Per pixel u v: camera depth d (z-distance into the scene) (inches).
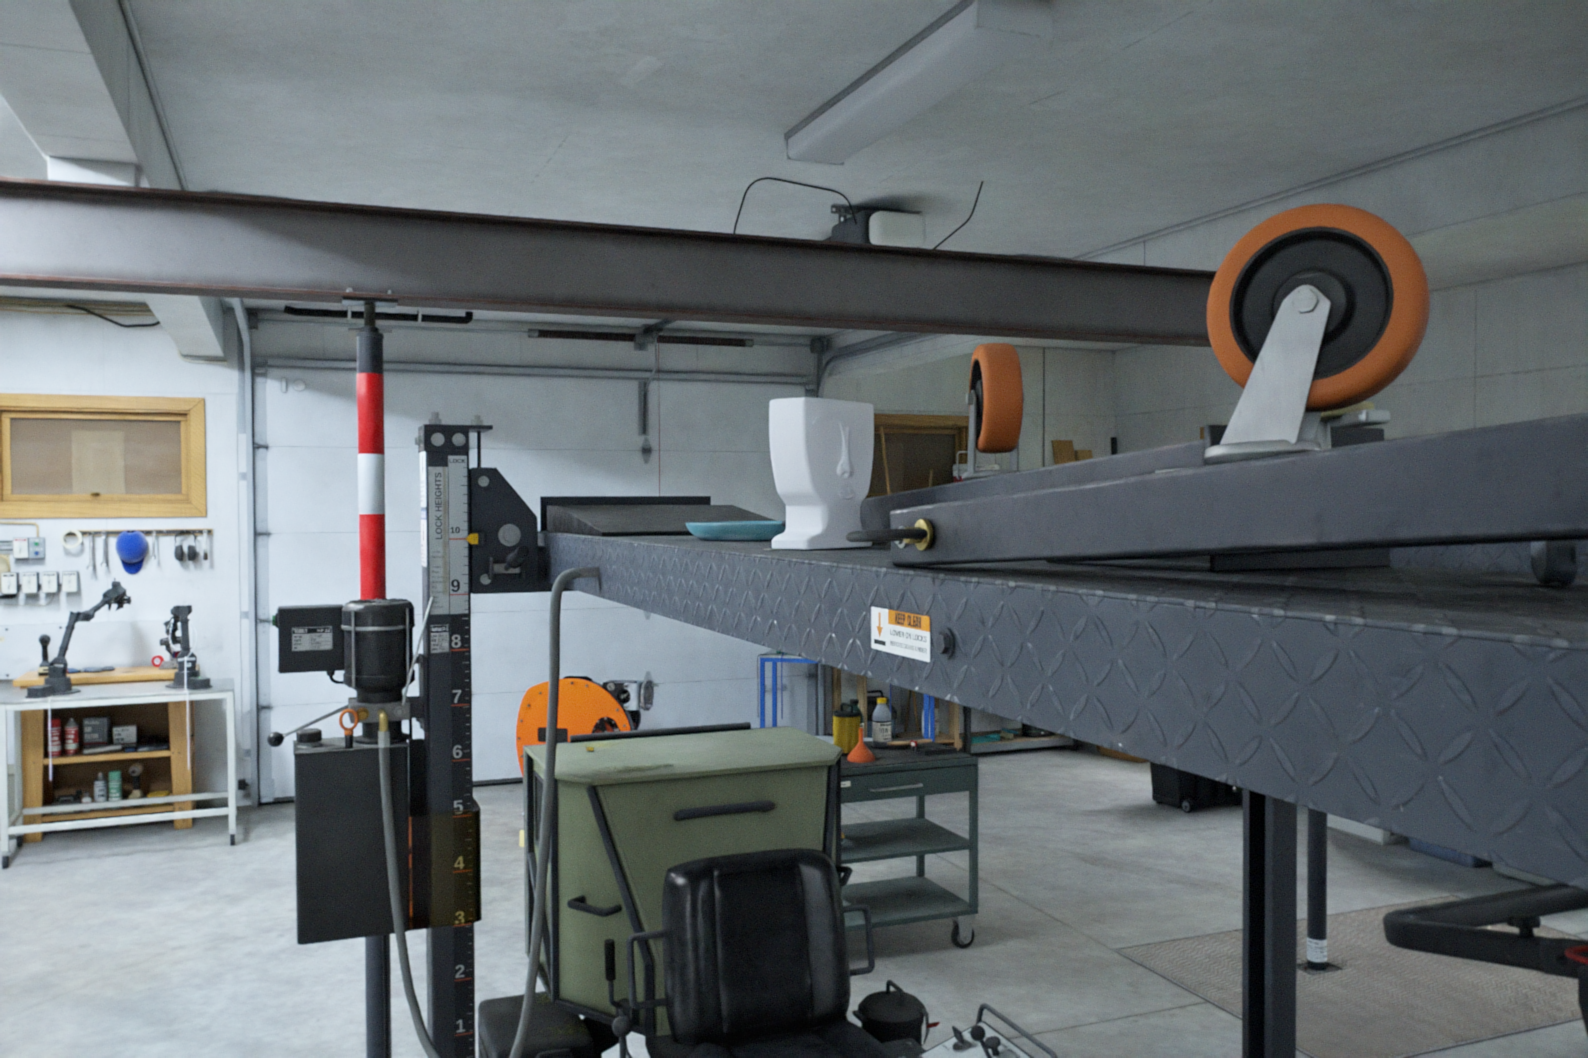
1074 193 193.72
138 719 292.02
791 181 185.70
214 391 300.75
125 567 294.32
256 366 301.91
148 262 133.79
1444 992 184.86
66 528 289.99
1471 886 236.64
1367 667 27.36
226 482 302.12
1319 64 136.93
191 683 268.58
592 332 329.66
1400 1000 181.98
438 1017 111.80
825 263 162.31
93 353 291.26
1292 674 29.41
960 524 45.09
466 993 112.60
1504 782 24.30
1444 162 166.76
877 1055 102.27
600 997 117.10
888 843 204.39
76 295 283.13
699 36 127.87
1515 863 24.11
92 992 188.17
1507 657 24.21
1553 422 24.19
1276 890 146.33
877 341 321.08
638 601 84.56
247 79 140.15
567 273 150.14
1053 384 386.50
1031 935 211.01
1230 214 204.63
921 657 46.66
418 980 192.32
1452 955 81.70
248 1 118.46
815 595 56.06
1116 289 178.77
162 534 296.63
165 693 263.09
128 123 123.04
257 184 186.00
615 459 334.64
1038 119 156.15
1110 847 264.47
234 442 302.58
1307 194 189.17
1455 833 25.34
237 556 303.35
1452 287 279.28
